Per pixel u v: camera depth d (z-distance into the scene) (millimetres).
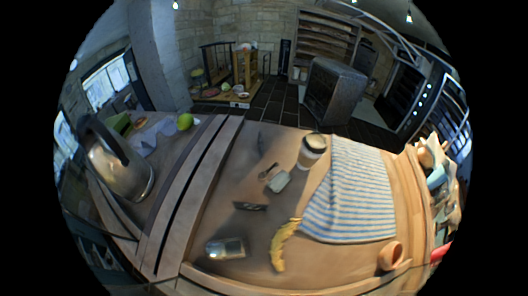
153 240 167
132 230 162
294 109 2142
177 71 1518
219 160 321
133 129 455
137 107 2479
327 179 321
